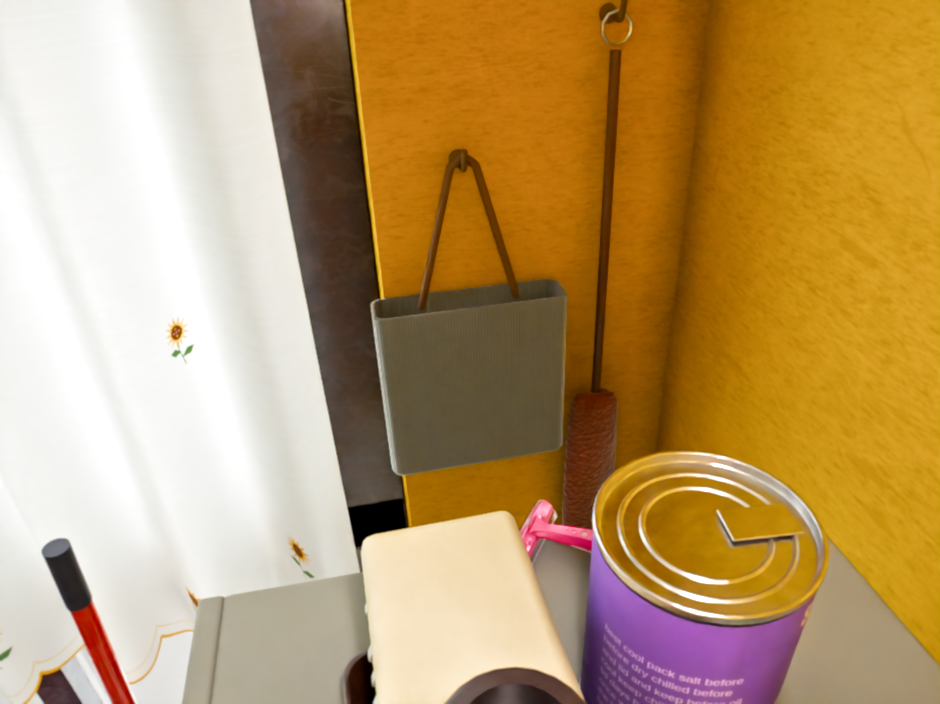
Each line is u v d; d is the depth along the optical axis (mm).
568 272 717
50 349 692
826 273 504
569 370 782
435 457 739
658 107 645
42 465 700
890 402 456
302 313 702
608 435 797
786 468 589
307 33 660
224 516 823
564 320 689
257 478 842
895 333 443
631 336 776
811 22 478
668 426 825
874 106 432
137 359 654
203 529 783
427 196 644
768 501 227
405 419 706
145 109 610
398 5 555
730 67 588
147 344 662
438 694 197
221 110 558
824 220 497
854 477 502
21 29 494
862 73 438
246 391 755
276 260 648
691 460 247
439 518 858
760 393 615
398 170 625
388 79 583
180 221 668
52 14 513
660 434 852
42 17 505
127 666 860
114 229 604
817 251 510
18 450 673
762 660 197
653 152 668
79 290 605
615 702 230
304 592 330
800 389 555
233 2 537
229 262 643
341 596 327
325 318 820
